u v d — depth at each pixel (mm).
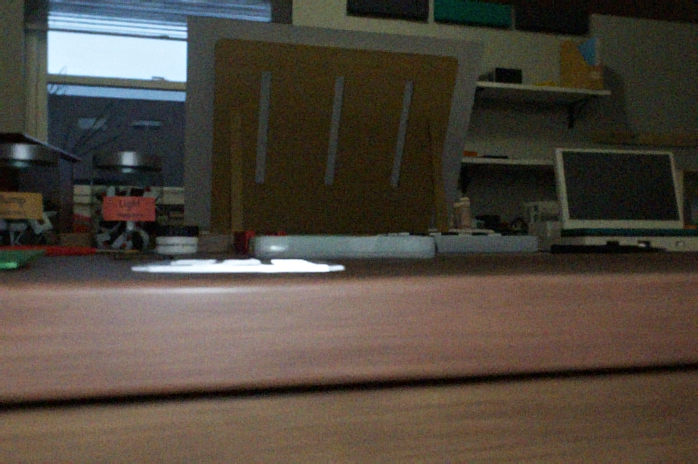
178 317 163
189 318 163
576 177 711
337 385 193
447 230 943
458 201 3449
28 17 2957
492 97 3466
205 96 904
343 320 173
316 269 221
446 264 284
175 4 3115
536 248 614
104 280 161
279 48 892
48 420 173
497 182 3509
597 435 216
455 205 2282
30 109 2984
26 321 154
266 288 168
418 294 179
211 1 3157
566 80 3549
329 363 172
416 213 1051
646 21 3764
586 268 239
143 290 161
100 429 176
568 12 3575
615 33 3710
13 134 1534
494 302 185
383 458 197
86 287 158
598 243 647
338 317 173
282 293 169
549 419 211
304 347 171
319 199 1001
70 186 1926
